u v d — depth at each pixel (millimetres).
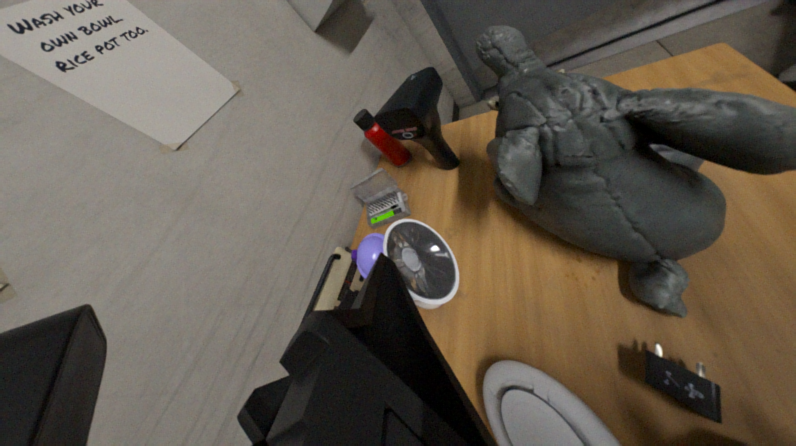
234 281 358
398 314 78
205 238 343
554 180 188
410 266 255
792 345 131
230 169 391
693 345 153
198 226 341
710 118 118
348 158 608
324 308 341
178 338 298
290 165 476
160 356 283
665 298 160
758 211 164
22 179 241
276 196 439
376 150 706
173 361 290
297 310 418
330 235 509
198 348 310
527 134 177
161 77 349
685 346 155
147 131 322
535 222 243
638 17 824
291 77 531
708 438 133
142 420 262
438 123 336
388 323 72
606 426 156
